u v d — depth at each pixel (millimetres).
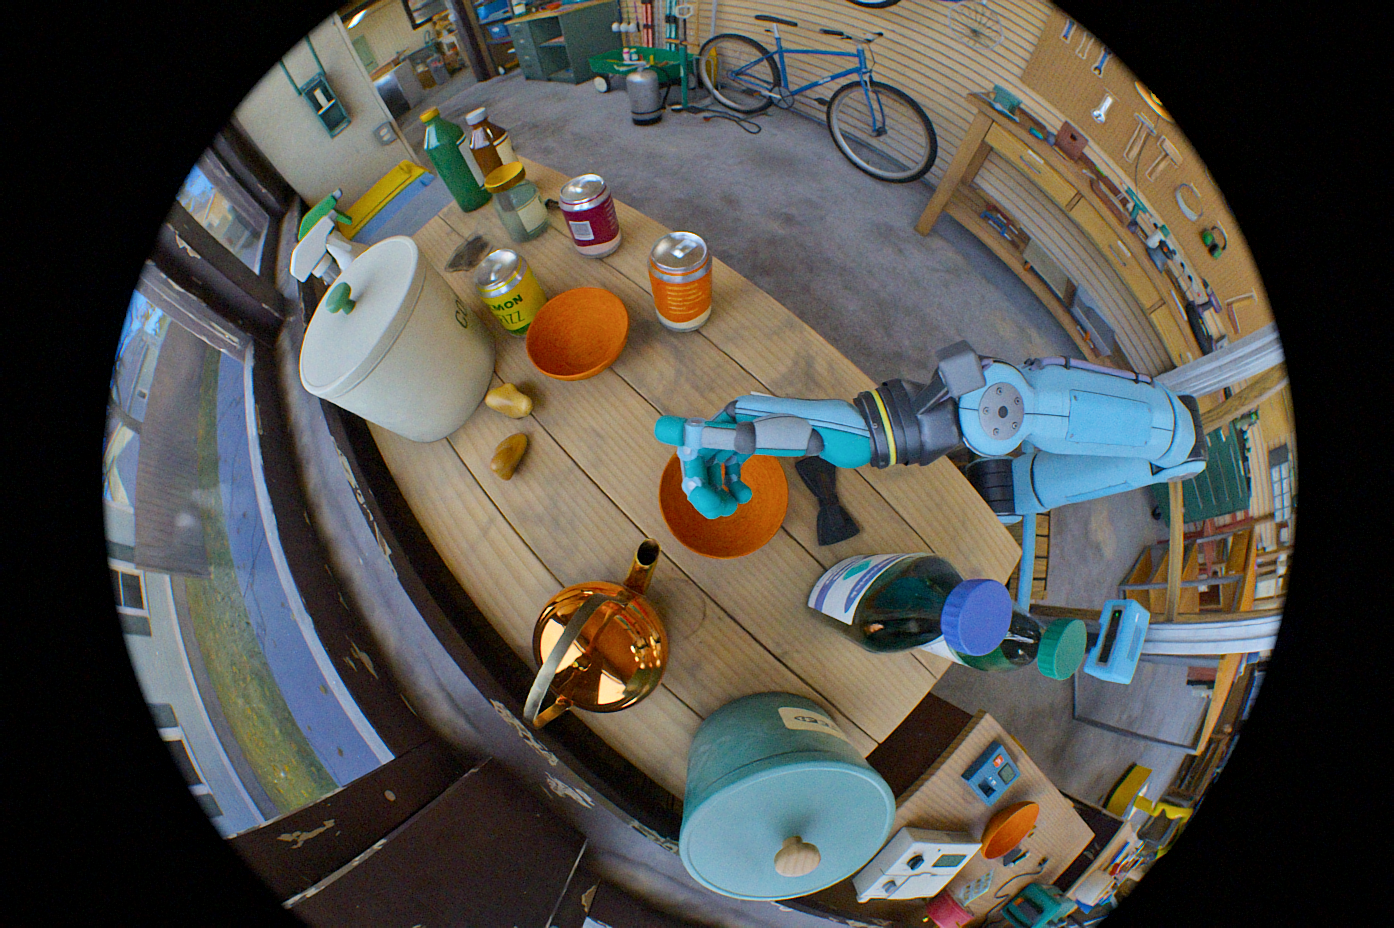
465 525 422
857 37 908
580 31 1345
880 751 505
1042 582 878
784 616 402
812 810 211
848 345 1370
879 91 1029
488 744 301
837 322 1388
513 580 411
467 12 992
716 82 1807
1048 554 900
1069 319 1164
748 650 396
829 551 414
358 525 343
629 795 384
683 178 1558
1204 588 830
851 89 1113
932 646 295
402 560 356
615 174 1577
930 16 492
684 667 393
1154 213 430
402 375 306
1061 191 682
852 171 1588
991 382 213
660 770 369
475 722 305
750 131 1645
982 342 1384
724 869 200
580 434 440
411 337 291
